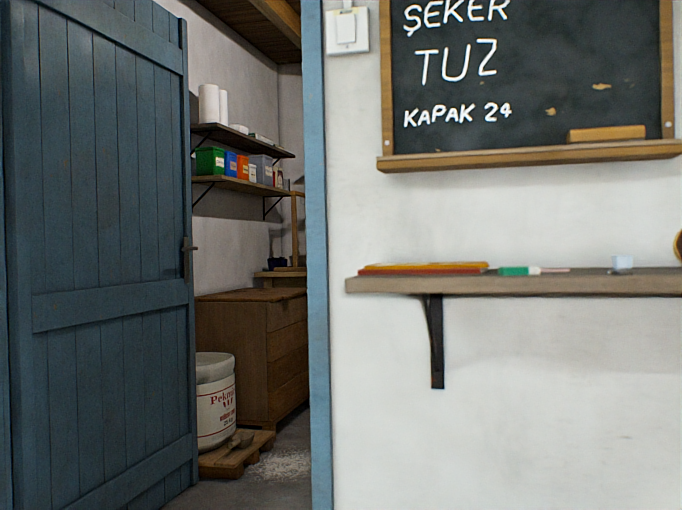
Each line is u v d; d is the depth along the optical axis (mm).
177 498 2555
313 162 1159
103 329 2118
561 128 1048
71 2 1967
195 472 2690
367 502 1155
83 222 2028
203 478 2772
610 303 1041
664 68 999
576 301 1055
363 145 1146
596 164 1043
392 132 1116
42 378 1836
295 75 4799
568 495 1064
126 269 2254
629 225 1032
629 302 1034
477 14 1081
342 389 1164
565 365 1061
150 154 2422
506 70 1070
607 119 1029
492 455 1095
